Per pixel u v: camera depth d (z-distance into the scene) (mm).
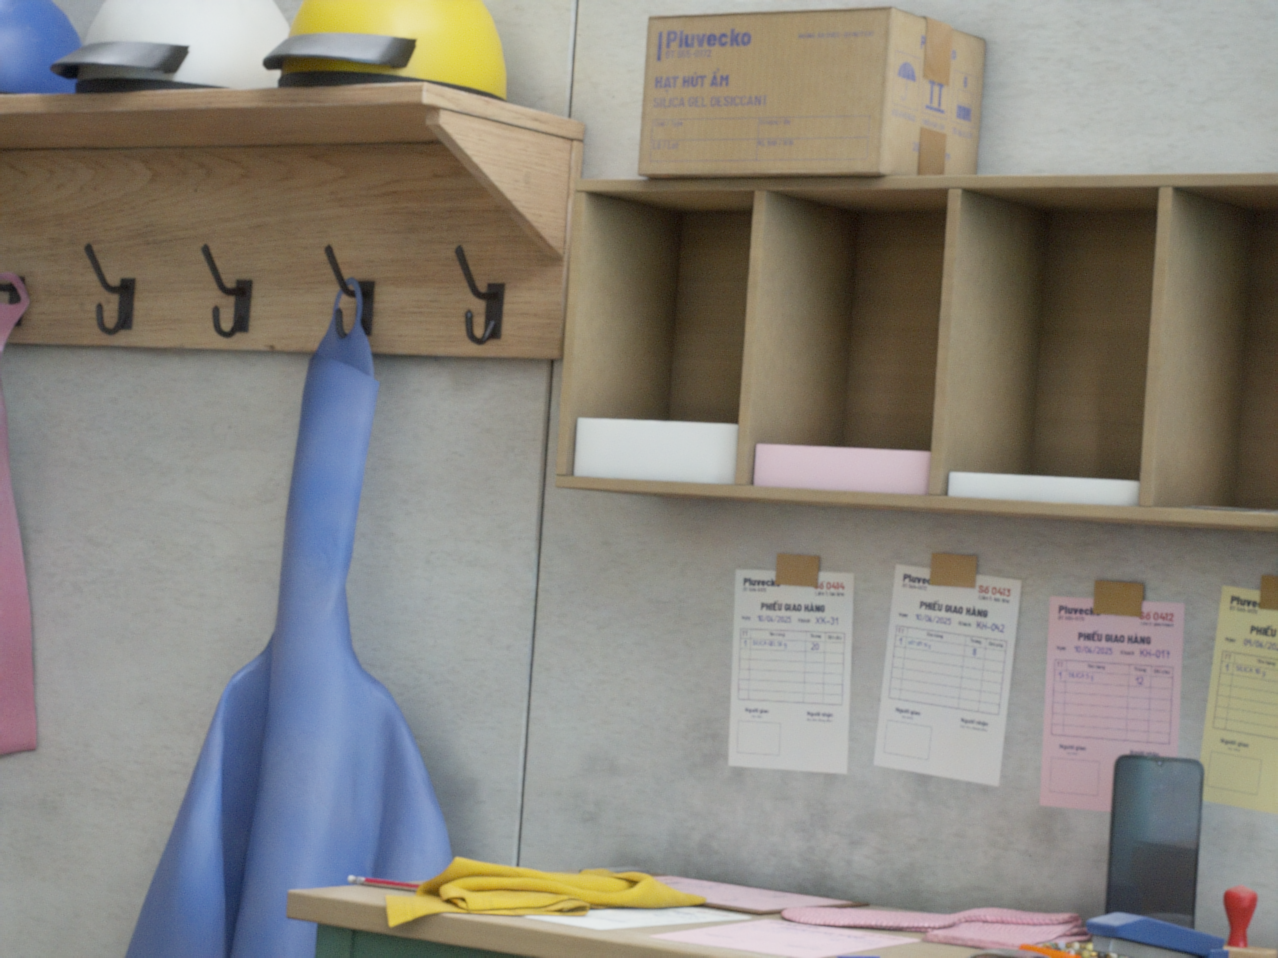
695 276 3235
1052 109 3026
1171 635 2926
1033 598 3009
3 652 3729
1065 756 2979
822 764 3125
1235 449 2891
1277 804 2860
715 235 3224
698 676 3212
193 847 3349
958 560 3052
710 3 3248
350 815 3334
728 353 3208
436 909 2776
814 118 2954
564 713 3301
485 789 3352
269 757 3358
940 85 2996
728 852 3181
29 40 3531
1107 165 2991
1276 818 2863
